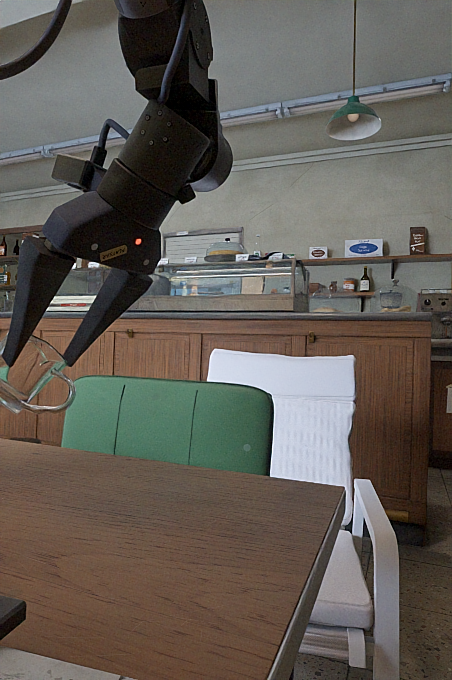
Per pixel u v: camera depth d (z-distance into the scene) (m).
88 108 3.934
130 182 0.345
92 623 0.192
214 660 0.172
